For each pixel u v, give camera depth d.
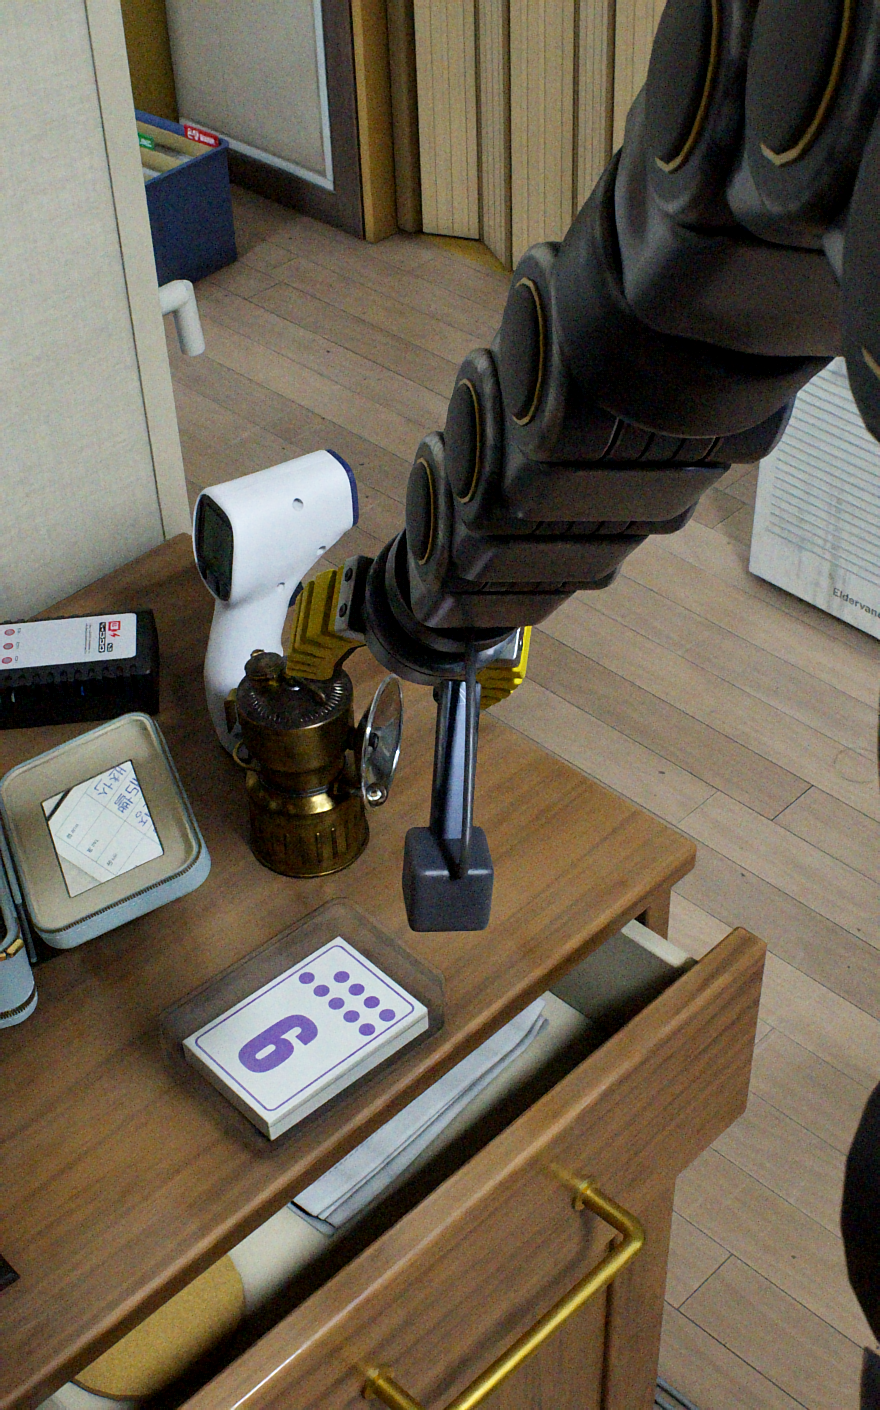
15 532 1.030
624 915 0.880
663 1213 1.065
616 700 2.197
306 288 2.955
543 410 0.391
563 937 0.861
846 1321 1.584
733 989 0.864
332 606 0.622
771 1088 1.772
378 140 2.958
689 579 2.366
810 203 0.242
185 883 0.811
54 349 0.992
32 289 0.963
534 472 0.418
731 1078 0.914
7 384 0.979
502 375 0.410
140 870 0.824
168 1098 0.798
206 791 0.940
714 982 0.852
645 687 2.213
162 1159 0.775
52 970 0.854
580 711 2.184
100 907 0.806
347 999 0.815
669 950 0.903
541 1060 0.959
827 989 1.861
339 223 3.090
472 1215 0.771
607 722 2.169
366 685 0.998
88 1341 0.714
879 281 0.205
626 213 0.335
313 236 3.087
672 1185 1.054
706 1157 1.716
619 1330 1.103
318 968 0.829
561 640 2.282
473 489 0.449
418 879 0.552
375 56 2.871
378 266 3.002
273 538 0.875
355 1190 0.898
